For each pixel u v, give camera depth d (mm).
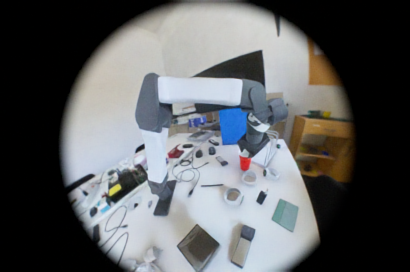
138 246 154
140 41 1110
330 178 162
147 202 319
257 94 145
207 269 114
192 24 929
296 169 334
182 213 270
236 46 894
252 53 619
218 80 145
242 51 899
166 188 323
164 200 319
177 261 132
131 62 1173
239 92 149
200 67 1380
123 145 1446
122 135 1408
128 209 276
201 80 145
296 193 235
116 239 155
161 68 1784
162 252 150
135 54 1166
